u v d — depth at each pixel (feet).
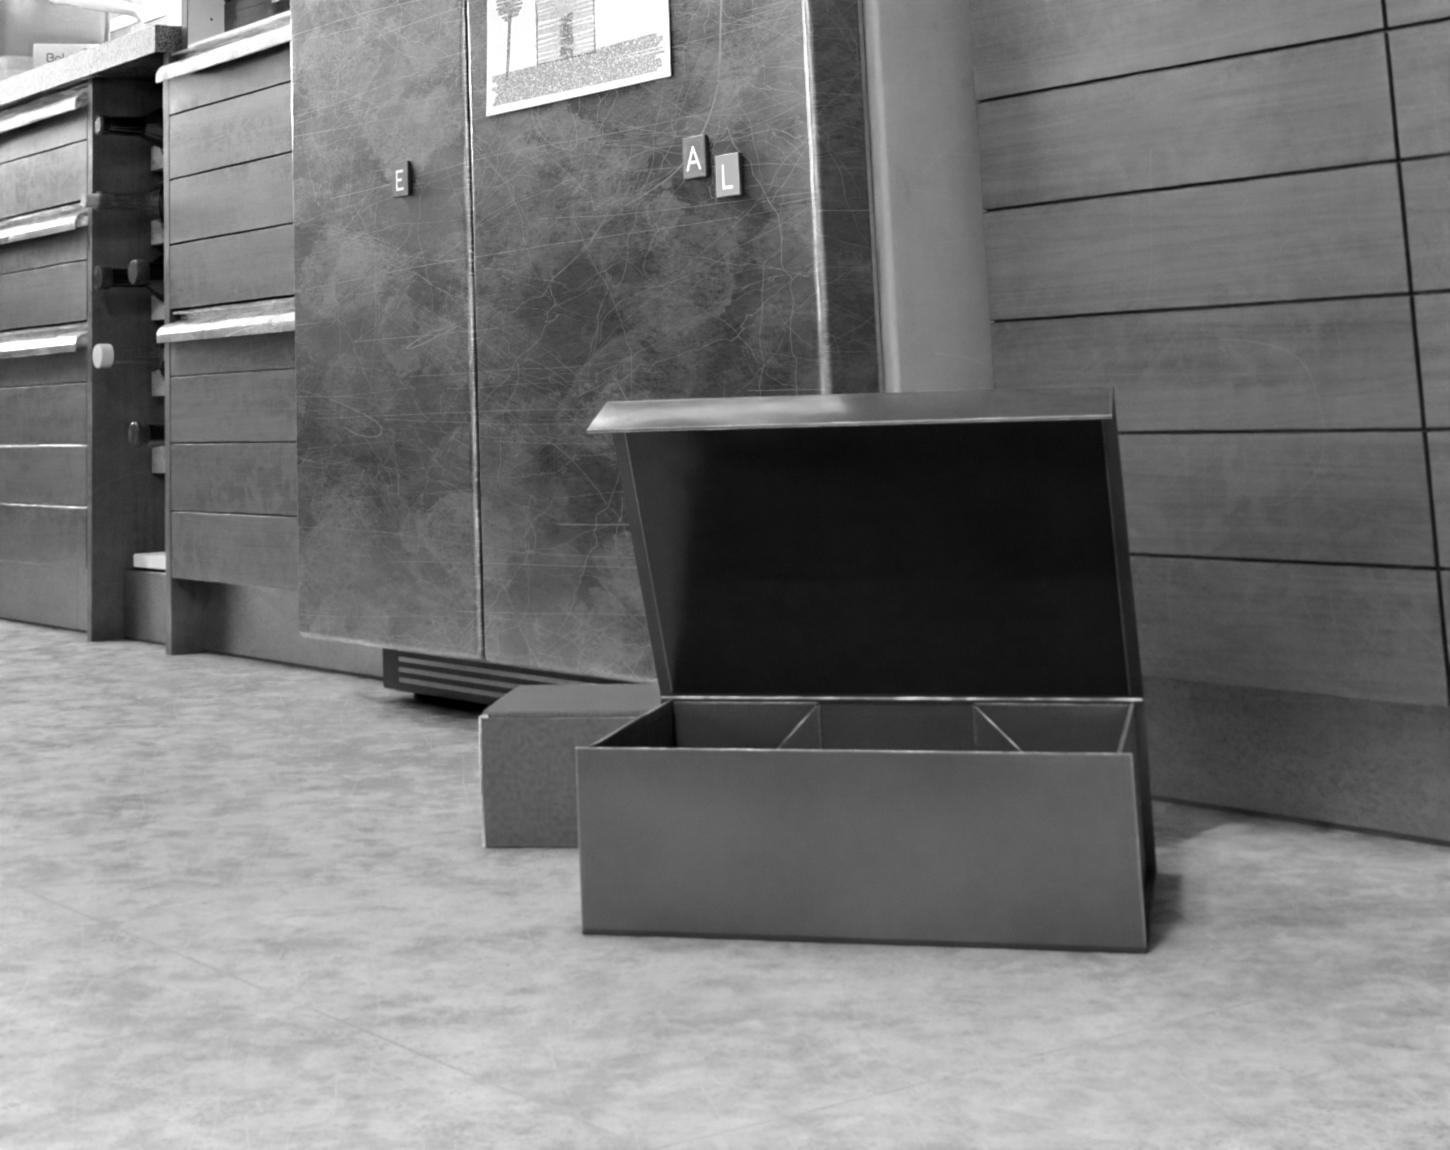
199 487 10.165
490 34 7.527
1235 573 5.491
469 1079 3.625
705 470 5.115
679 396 6.565
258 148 9.912
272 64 9.856
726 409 4.958
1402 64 5.203
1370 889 4.785
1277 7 5.501
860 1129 3.317
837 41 6.256
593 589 6.848
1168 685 5.881
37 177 12.000
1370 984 4.030
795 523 5.113
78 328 11.546
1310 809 5.502
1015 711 5.142
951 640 5.134
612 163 6.916
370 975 4.315
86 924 4.828
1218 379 5.571
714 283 6.467
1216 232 5.607
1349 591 5.225
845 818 4.487
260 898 5.035
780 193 6.254
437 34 7.815
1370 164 5.275
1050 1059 3.636
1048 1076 3.546
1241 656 5.460
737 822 4.544
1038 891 4.366
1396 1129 3.244
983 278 6.399
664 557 5.227
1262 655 5.410
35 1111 3.526
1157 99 5.789
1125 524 4.924
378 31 8.154
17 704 8.654
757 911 4.507
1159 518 5.693
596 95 7.009
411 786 6.479
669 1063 3.679
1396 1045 3.655
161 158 11.478
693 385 6.515
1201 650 5.558
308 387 8.405
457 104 7.677
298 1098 3.552
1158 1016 3.866
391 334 7.934
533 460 7.158
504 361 7.333
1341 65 5.339
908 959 4.311
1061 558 4.991
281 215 9.692
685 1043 3.791
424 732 7.561
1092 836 4.354
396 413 7.870
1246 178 5.563
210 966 4.424
